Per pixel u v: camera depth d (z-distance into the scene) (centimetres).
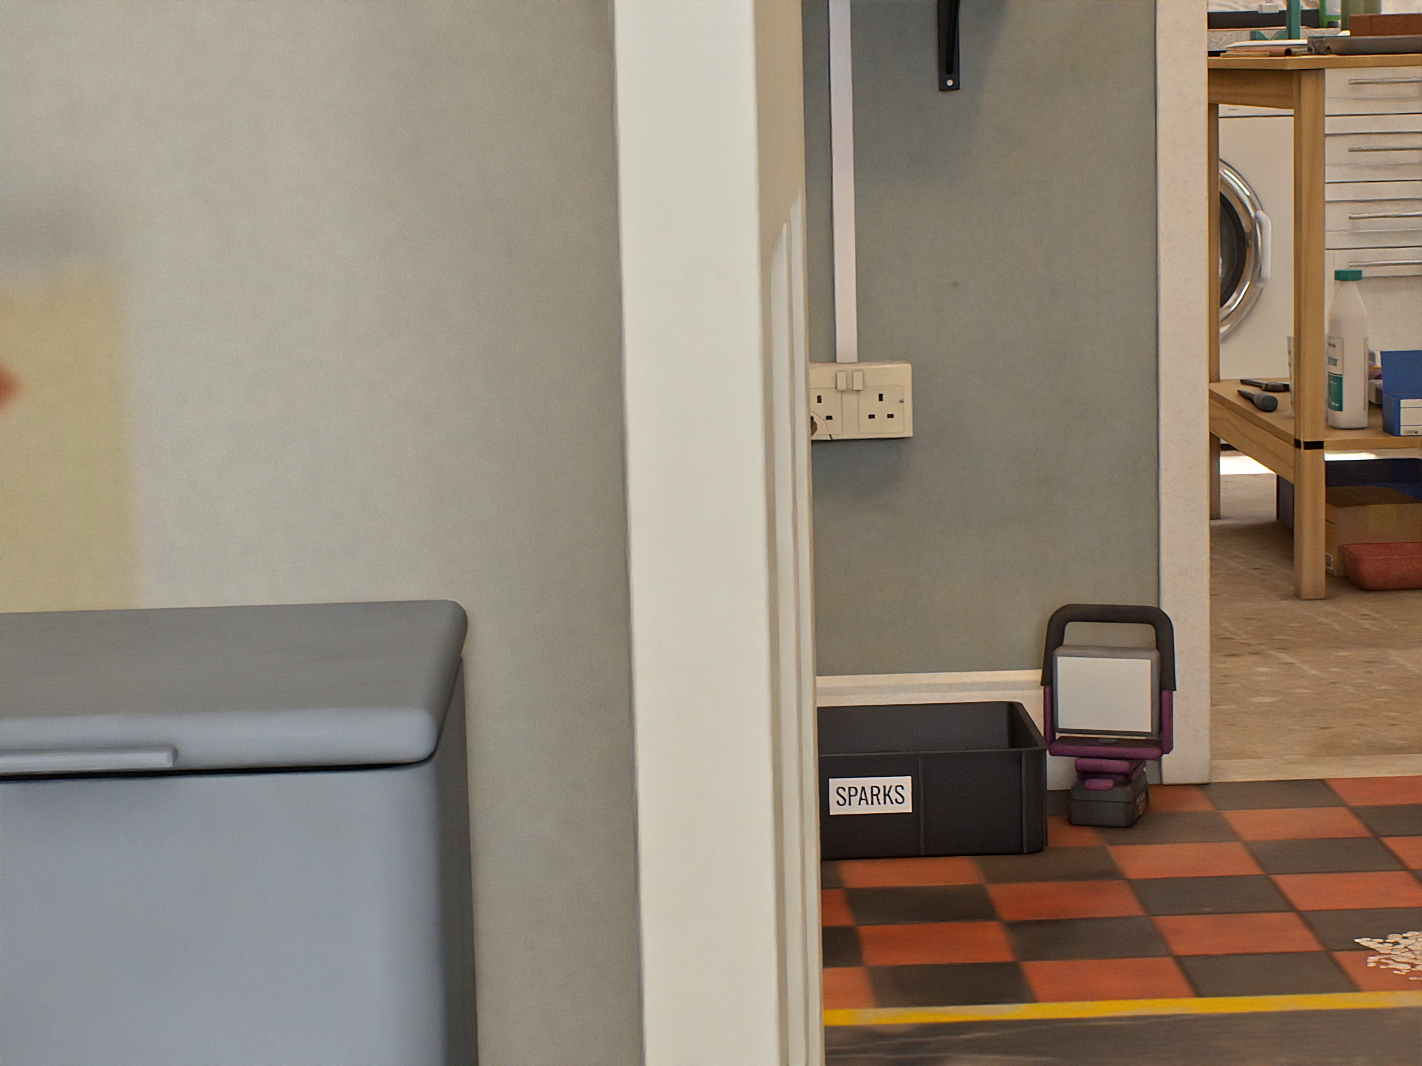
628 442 94.2
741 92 92.6
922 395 390.2
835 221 385.2
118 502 176.7
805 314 167.3
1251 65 538.0
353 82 173.8
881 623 394.0
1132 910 339.5
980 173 386.6
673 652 95.0
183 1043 145.0
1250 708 440.9
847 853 363.7
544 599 178.0
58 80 173.4
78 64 173.4
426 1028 146.2
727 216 93.1
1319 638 491.2
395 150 174.4
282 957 144.6
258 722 142.9
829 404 384.3
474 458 176.8
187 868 143.9
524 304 175.7
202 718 143.0
